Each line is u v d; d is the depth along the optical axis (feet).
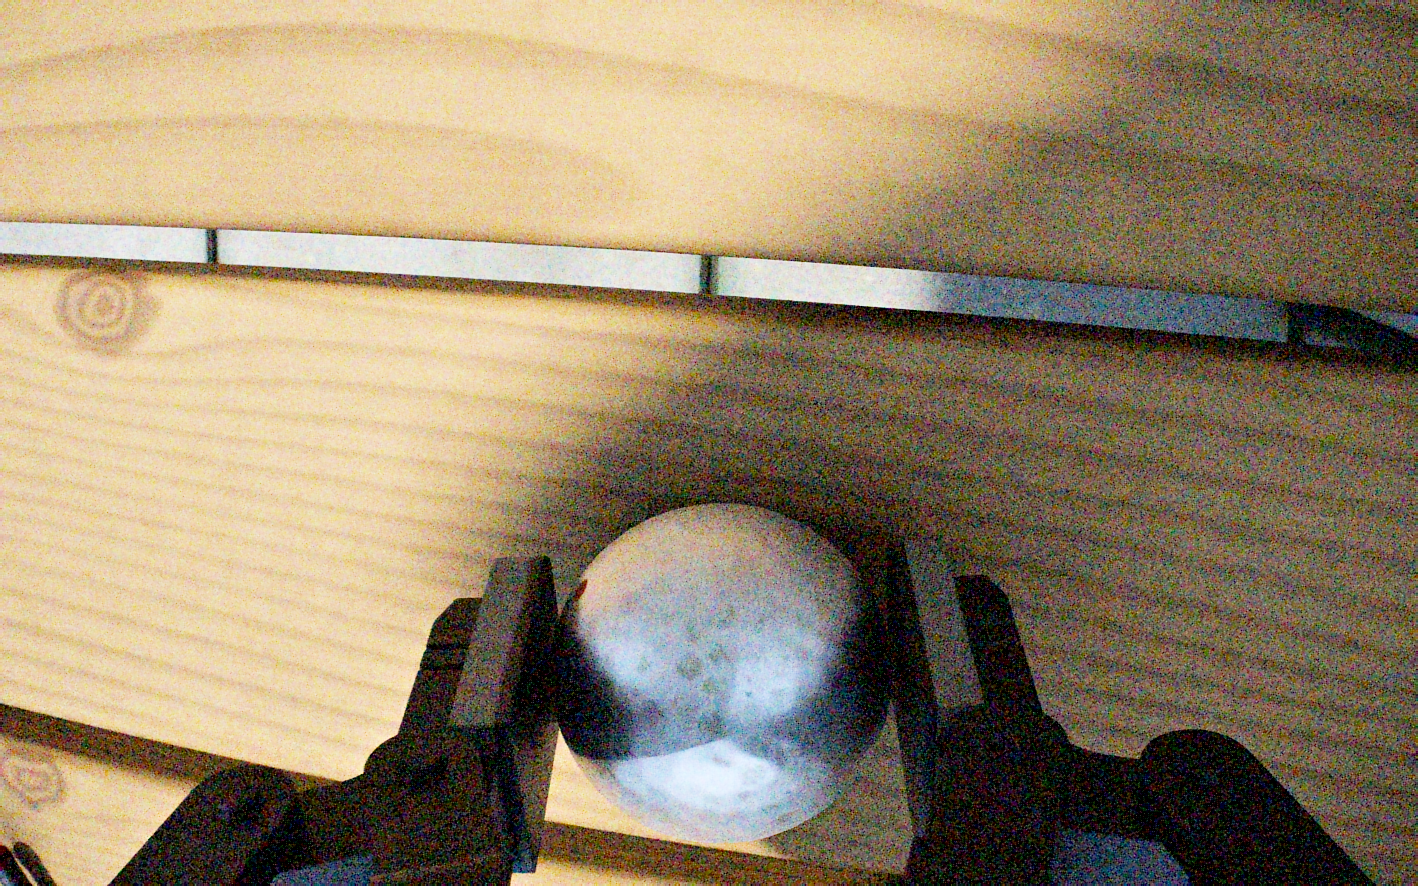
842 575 0.531
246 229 0.655
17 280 0.688
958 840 0.393
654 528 0.539
